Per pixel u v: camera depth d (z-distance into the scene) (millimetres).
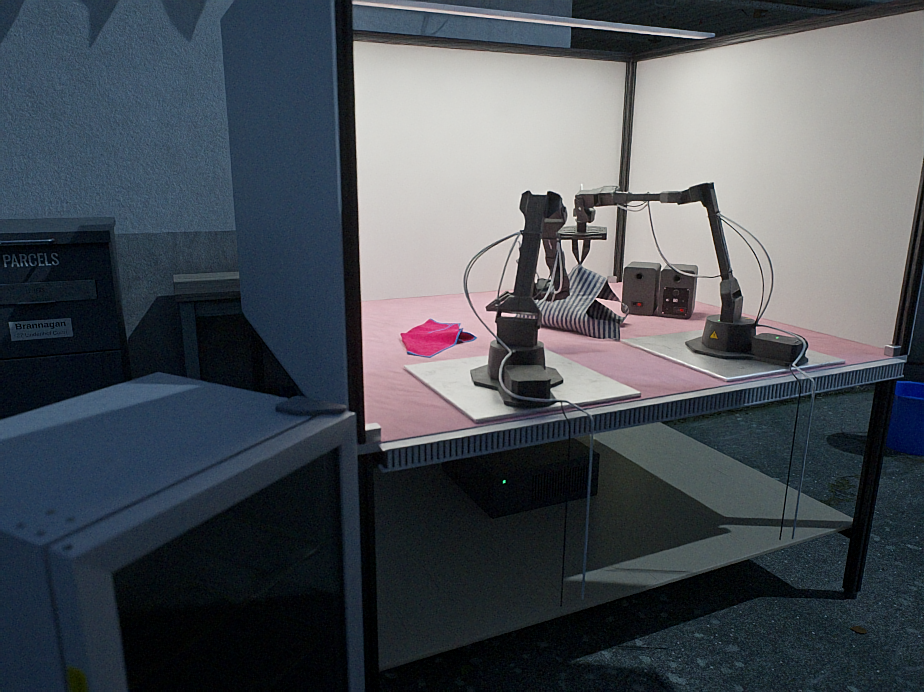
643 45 5120
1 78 2403
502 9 3019
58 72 2461
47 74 2450
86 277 2251
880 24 1870
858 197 1976
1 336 2199
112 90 2537
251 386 2989
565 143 2736
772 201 2241
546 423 1394
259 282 1961
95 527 767
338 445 1090
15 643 804
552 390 1546
